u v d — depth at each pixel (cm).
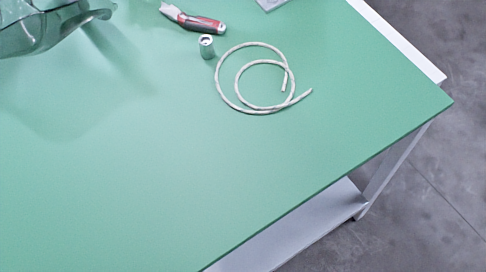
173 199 79.5
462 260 149.4
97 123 87.5
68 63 94.6
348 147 82.9
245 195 79.3
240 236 75.9
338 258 151.4
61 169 83.1
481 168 164.4
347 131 84.5
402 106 86.6
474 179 162.6
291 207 78.0
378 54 92.6
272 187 79.8
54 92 91.3
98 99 90.1
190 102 88.9
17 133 87.1
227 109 87.8
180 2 101.5
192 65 93.2
